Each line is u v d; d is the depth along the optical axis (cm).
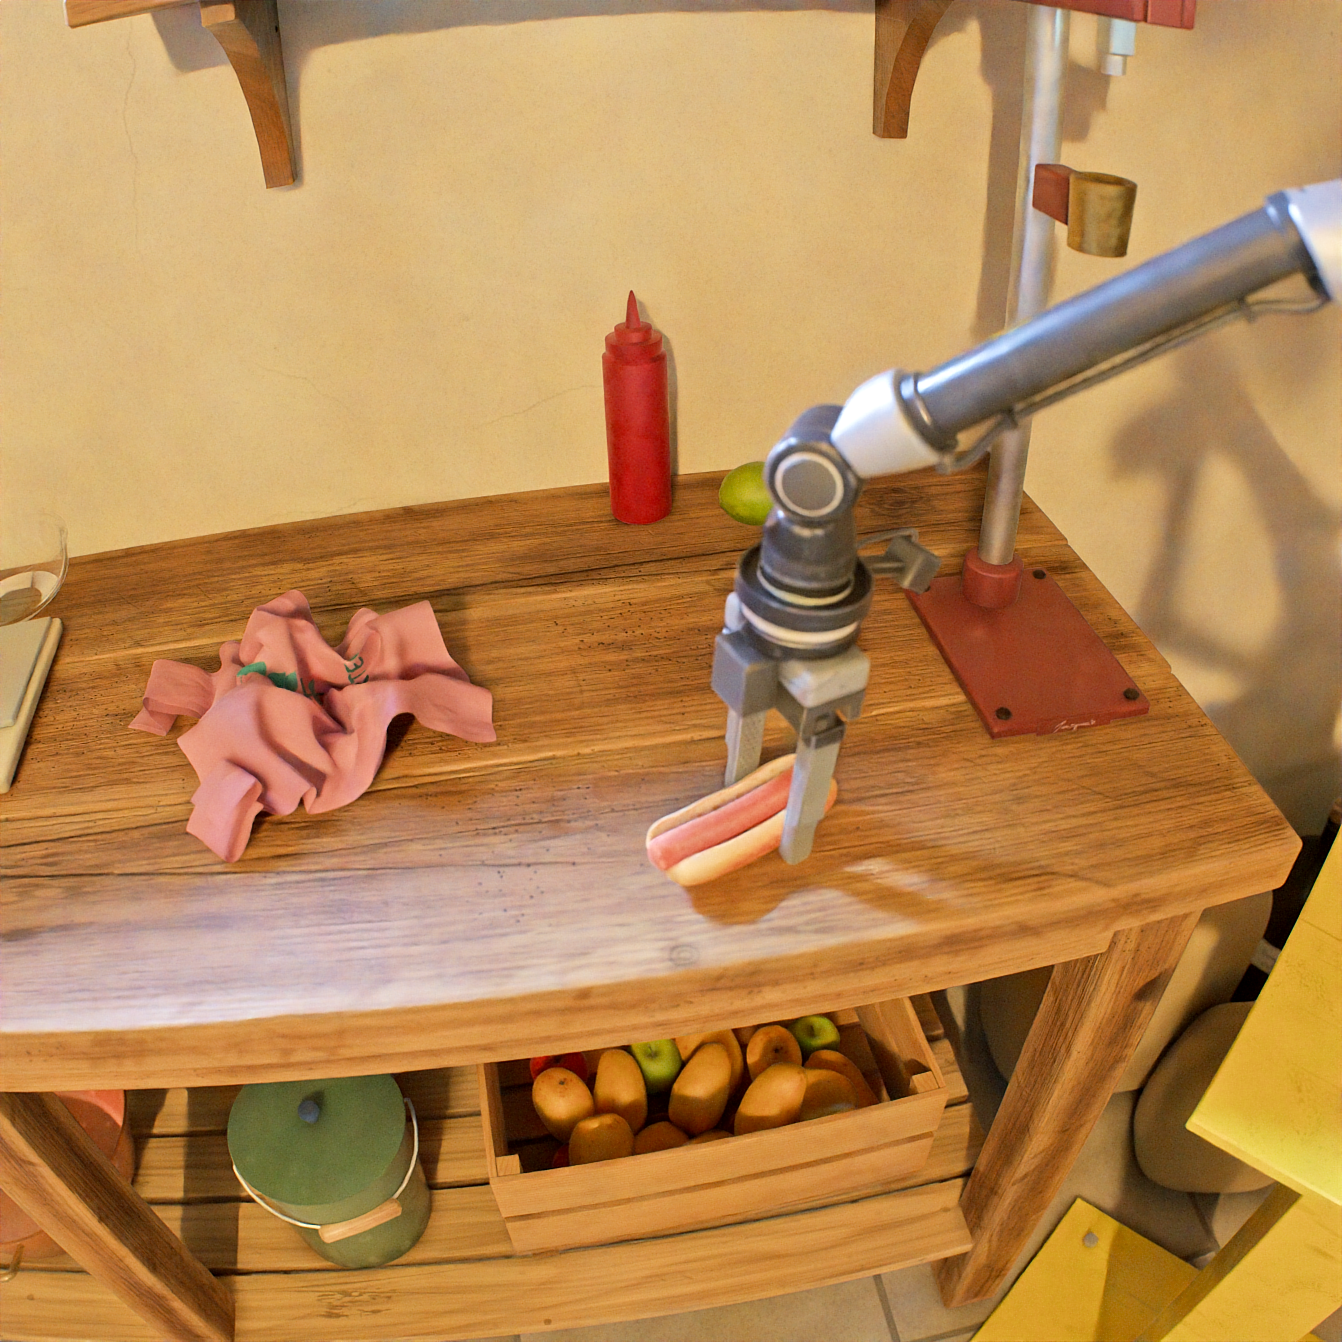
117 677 81.4
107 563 96.3
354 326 91.3
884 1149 107.3
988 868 63.5
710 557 92.5
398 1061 67.8
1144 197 94.7
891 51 79.3
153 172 79.0
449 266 89.7
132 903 62.3
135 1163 115.2
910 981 71.6
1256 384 109.7
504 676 80.1
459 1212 112.7
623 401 89.8
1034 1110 89.6
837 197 91.4
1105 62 52.6
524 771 71.8
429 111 81.1
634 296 86.6
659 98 83.7
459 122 82.2
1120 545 120.2
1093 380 42.7
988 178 92.0
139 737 75.4
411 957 59.5
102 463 93.8
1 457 90.9
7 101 71.8
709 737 74.6
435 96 80.4
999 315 100.7
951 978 72.3
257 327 89.5
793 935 60.2
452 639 84.0
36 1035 54.2
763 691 56.3
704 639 83.0
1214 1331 78.7
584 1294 104.7
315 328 90.7
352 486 100.6
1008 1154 96.2
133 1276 83.0
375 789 70.6
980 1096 144.3
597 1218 104.1
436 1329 100.9
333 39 75.7
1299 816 160.3
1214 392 109.6
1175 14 46.7
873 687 77.8
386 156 82.8
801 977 60.6
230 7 58.8
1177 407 110.1
